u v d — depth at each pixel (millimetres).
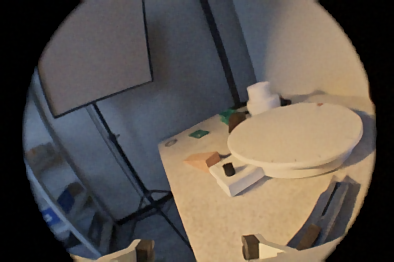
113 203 1359
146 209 1471
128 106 1246
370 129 288
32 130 1011
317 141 260
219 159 403
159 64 1261
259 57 934
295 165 236
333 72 583
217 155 398
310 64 664
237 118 538
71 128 1126
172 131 1415
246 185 292
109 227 1265
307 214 205
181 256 947
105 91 693
